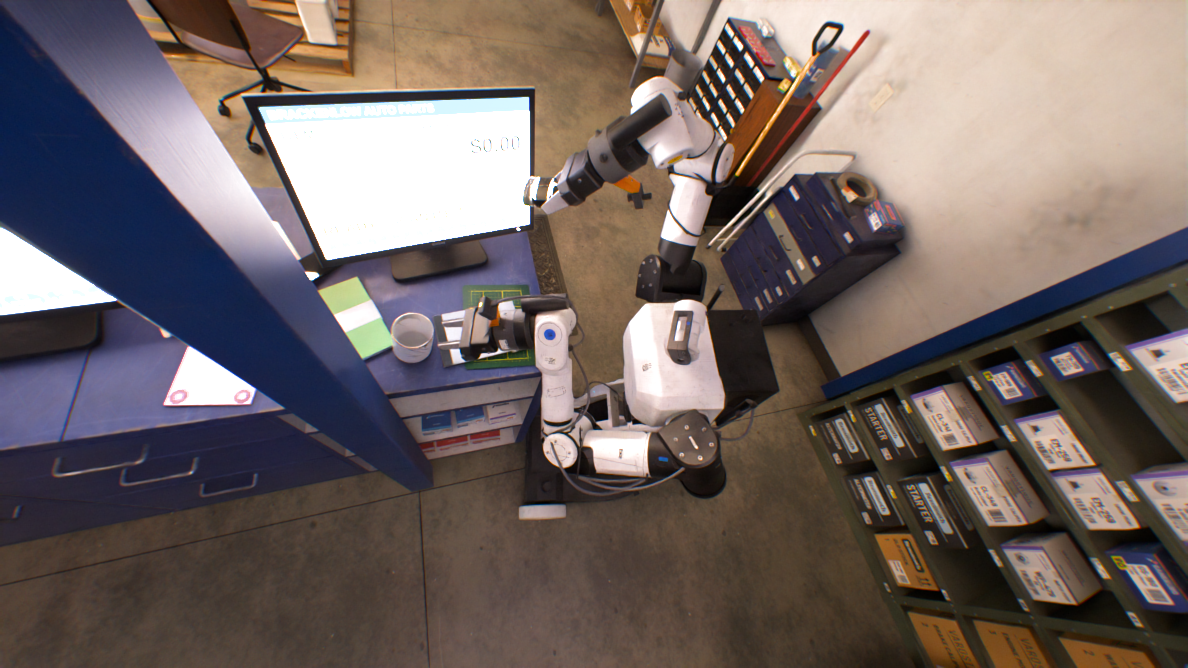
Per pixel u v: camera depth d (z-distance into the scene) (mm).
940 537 1698
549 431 842
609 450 803
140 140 218
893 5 1946
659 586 1722
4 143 192
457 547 1604
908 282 2011
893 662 1816
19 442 676
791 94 2174
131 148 211
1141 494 1160
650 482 1755
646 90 595
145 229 253
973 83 1691
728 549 1868
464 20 3372
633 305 2402
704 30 3218
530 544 1674
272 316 365
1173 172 1254
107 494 1016
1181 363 1089
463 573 1569
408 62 2934
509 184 943
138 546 1374
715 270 2719
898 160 1996
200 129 275
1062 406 1292
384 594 1479
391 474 1199
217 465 1021
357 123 718
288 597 1409
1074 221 1461
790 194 2159
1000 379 1454
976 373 1504
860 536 2025
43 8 170
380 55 2893
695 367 824
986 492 1526
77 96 184
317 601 1423
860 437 2015
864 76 2110
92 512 1129
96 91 192
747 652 1688
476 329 819
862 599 1916
